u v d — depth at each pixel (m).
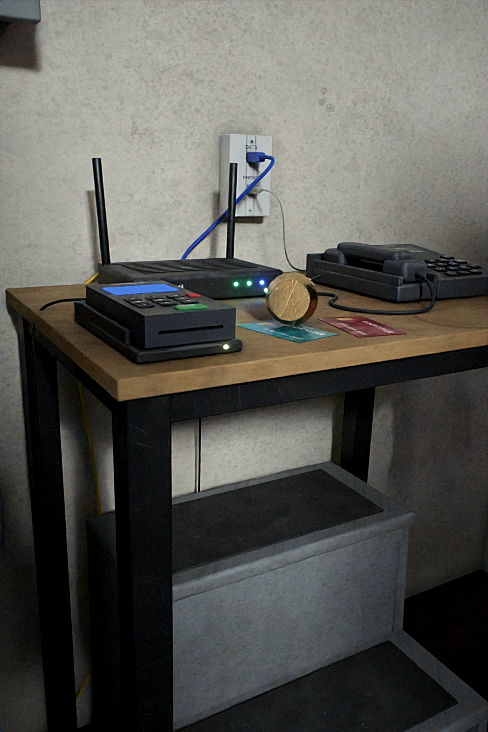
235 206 0.880
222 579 0.813
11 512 0.942
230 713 0.854
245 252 1.026
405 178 1.151
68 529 0.994
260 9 0.937
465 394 1.383
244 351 0.556
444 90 1.145
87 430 0.949
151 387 0.487
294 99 1.001
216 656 0.847
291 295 0.627
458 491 1.457
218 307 0.536
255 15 0.935
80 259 0.898
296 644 0.918
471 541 1.530
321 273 0.897
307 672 0.932
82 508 0.997
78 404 0.951
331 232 1.100
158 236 0.947
